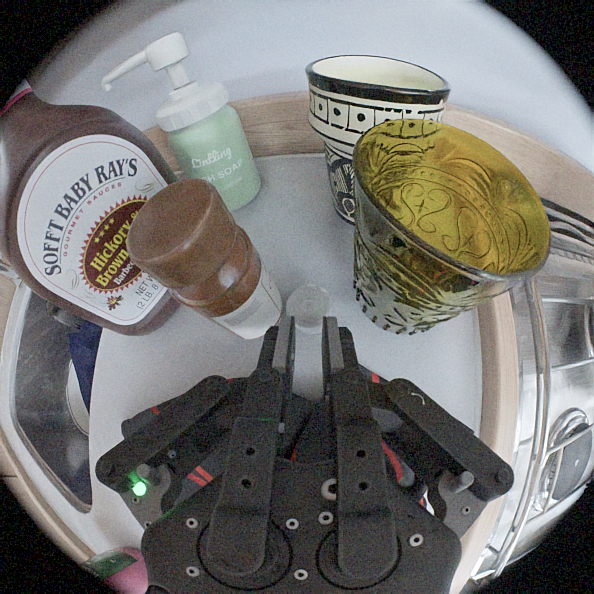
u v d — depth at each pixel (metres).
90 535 0.082
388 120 0.080
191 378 0.148
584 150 0.112
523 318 0.168
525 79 0.096
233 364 0.149
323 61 0.091
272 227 0.187
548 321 0.158
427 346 0.135
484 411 0.106
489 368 0.112
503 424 0.089
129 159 0.084
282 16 0.124
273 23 0.133
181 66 0.089
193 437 0.074
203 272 0.073
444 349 0.132
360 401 0.069
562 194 0.151
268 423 0.058
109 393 0.150
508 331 0.109
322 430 0.112
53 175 0.053
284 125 0.189
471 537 0.059
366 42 0.146
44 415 0.237
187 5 0.091
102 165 0.073
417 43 0.129
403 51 0.145
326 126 0.099
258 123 0.188
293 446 0.115
